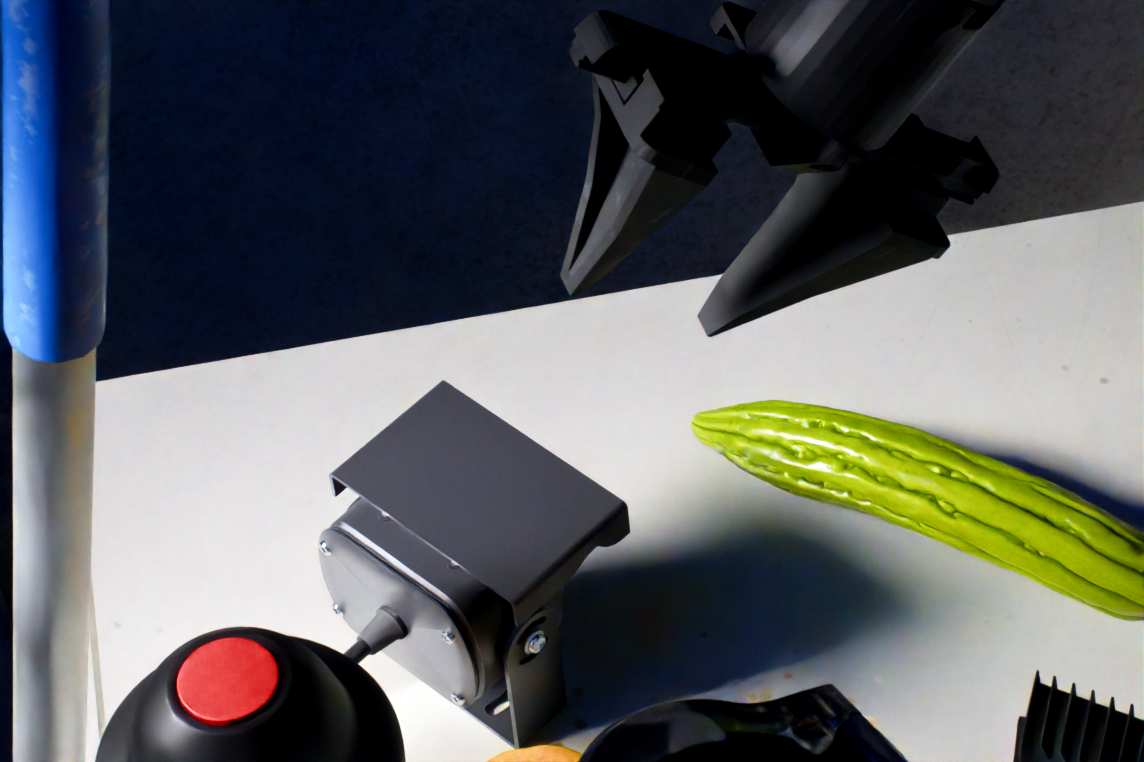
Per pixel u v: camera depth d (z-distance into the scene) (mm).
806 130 999
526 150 1569
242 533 1174
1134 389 1190
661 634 1131
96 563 1169
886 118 989
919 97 992
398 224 1592
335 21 1487
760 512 1164
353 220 1585
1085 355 1203
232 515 1180
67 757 1030
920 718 1101
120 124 1512
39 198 844
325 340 1646
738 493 1170
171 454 1201
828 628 1128
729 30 1009
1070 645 1116
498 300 1646
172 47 1482
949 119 1604
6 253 870
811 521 1160
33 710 1010
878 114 986
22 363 898
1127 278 1227
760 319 1226
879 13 965
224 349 1638
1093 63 1592
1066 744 1053
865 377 1203
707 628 1131
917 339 1214
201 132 1524
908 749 1093
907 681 1111
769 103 1010
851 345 1214
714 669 1120
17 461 931
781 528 1159
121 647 1143
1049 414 1185
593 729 1107
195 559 1167
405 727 1112
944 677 1111
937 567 1142
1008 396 1192
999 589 1134
